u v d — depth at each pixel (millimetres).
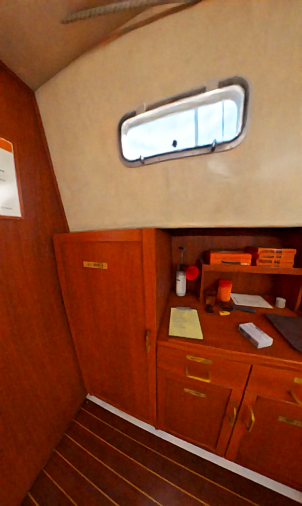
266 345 394
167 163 409
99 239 470
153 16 271
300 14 206
